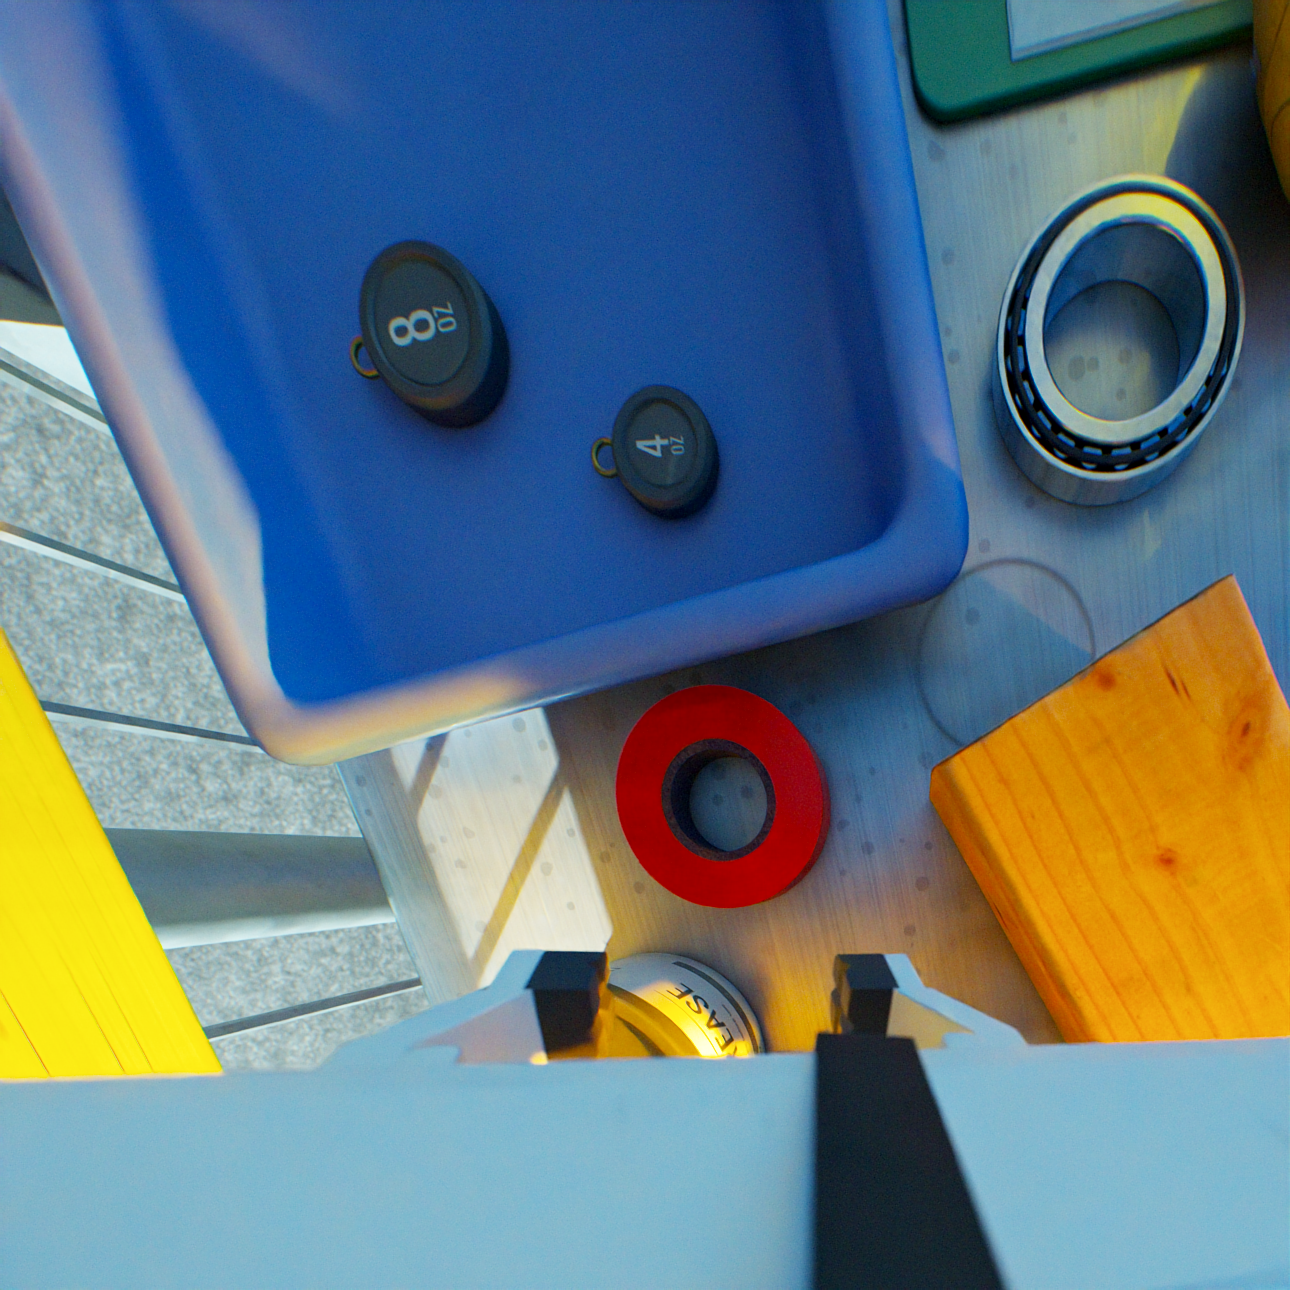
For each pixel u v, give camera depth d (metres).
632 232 0.203
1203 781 0.158
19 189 0.171
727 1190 0.054
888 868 0.255
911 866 0.254
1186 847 0.163
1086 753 0.158
